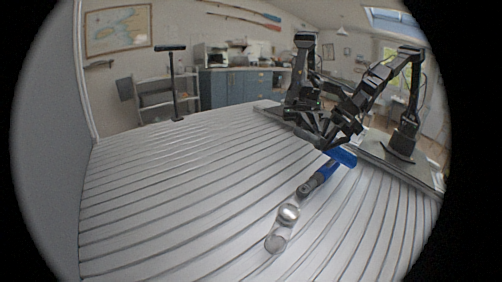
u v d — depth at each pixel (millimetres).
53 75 251
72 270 132
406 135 398
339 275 185
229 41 2429
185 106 2654
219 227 301
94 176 412
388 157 414
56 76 272
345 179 410
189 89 2575
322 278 183
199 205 353
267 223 307
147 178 429
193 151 566
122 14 1433
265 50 3200
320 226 284
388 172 407
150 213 321
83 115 528
